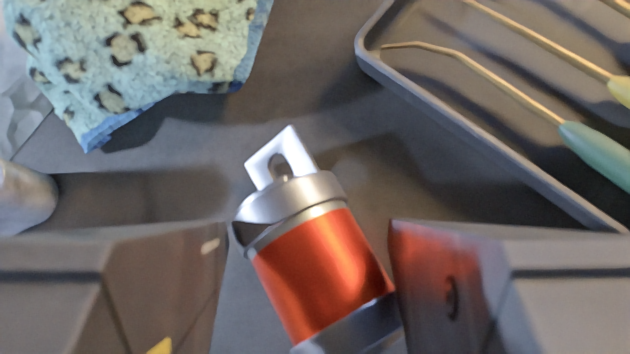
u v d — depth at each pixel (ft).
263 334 0.569
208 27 0.606
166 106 0.663
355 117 0.618
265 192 0.486
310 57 0.648
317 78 0.639
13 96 0.706
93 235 0.248
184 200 0.625
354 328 0.432
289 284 0.461
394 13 0.619
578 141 0.526
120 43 0.550
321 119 0.624
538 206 0.557
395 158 0.596
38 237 0.233
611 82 0.542
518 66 0.591
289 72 0.647
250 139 0.632
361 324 0.433
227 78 0.586
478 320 0.239
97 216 0.639
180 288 0.319
